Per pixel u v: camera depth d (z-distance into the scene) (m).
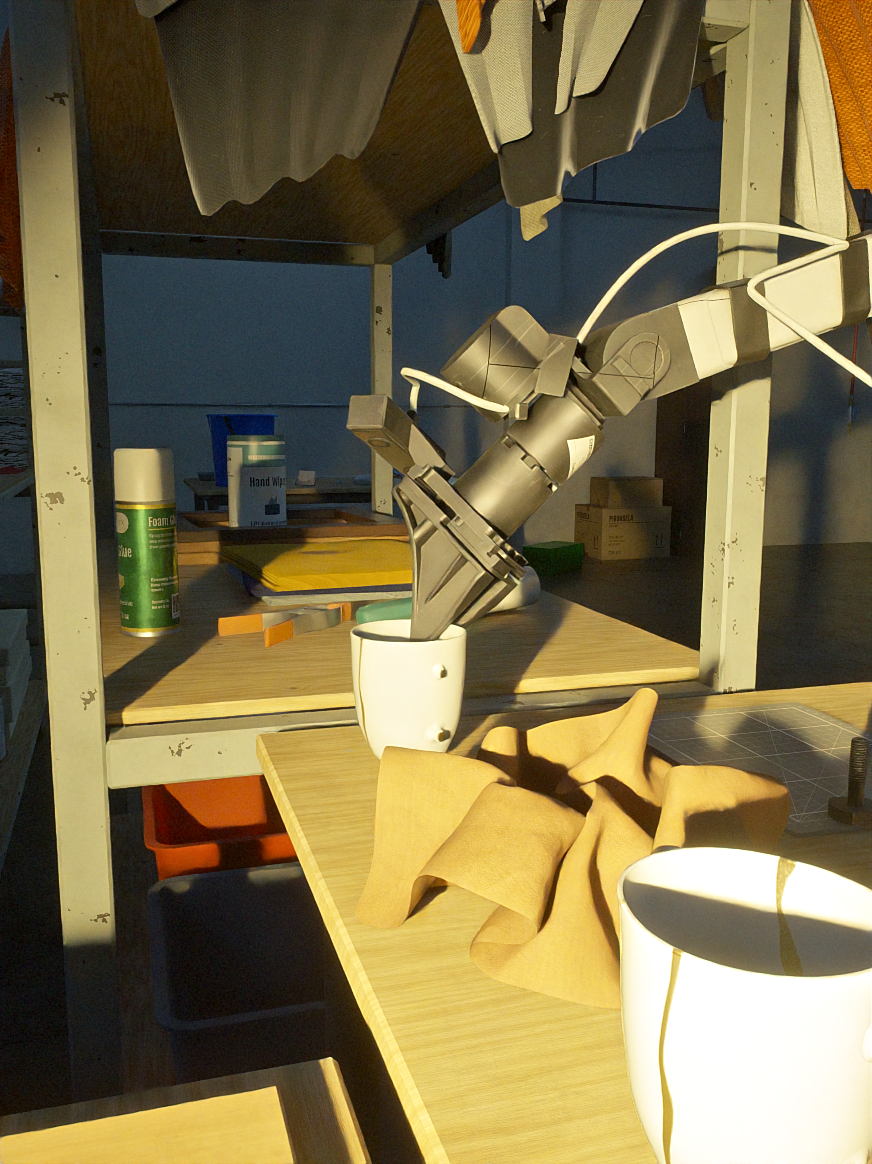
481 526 0.706
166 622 1.131
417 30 0.976
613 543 7.812
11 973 1.929
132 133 1.324
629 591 6.354
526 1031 0.396
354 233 2.017
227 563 1.714
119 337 7.009
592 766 0.532
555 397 0.719
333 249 2.118
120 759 0.800
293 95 0.735
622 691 0.948
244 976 1.300
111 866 0.814
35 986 1.884
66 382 0.747
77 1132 0.322
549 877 0.425
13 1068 1.645
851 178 1.205
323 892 0.518
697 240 8.157
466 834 0.440
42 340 0.738
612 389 0.701
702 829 0.441
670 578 6.894
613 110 0.810
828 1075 0.267
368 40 0.746
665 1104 0.288
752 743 0.745
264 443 1.868
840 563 7.657
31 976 1.918
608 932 0.446
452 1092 0.360
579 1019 0.404
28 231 0.725
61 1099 1.569
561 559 7.031
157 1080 1.289
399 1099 0.378
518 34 0.775
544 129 0.793
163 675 0.951
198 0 0.712
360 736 0.770
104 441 2.044
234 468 1.881
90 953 0.817
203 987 1.286
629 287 8.048
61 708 0.781
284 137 0.736
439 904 0.501
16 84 0.709
